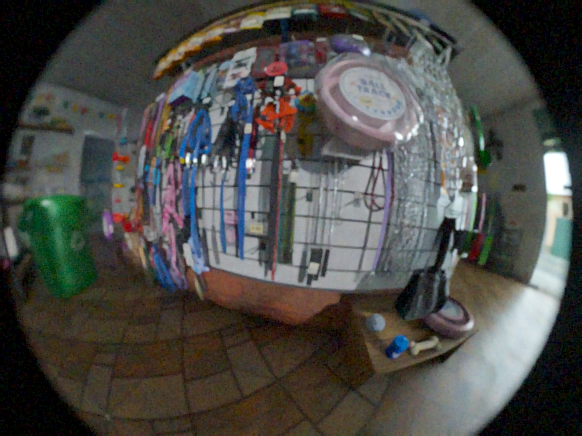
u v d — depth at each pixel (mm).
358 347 304
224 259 514
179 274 544
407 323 270
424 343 155
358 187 375
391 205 335
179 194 471
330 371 298
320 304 511
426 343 151
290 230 389
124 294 397
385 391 148
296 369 319
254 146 376
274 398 197
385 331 271
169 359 227
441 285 192
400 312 258
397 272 354
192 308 552
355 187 377
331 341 450
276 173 336
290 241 395
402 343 168
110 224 546
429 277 207
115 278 460
